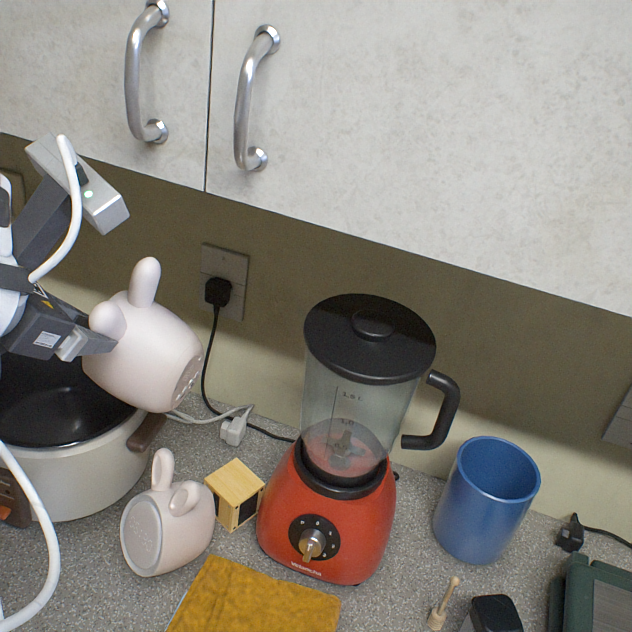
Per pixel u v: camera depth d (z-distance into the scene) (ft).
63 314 1.778
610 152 1.581
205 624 2.829
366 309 2.611
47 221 1.604
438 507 3.348
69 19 1.819
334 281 3.265
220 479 3.228
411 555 3.293
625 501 3.451
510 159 1.661
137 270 2.118
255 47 1.616
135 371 2.187
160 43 1.777
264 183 1.909
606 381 3.104
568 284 1.793
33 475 2.820
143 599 2.925
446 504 3.243
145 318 2.188
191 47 1.756
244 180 1.924
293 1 1.615
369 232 1.892
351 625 2.971
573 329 3.012
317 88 1.713
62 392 3.500
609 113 1.536
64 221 1.641
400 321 2.660
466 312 3.133
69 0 1.789
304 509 2.924
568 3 1.444
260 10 1.650
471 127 1.648
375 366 2.432
